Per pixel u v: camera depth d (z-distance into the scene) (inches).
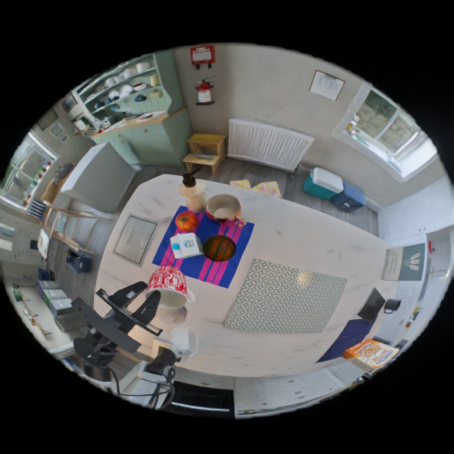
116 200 54.66
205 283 14.76
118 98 16.06
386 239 43.75
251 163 62.70
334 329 11.99
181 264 15.31
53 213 45.03
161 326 12.92
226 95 24.61
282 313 13.31
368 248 15.51
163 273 10.00
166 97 24.65
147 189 18.20
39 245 21.73
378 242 15.73
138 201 17.67
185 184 11.31
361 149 26.90
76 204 58.66
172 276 9.96
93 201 40.87
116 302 6.50
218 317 13.55
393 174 25.43
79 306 3.61
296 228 16.48
